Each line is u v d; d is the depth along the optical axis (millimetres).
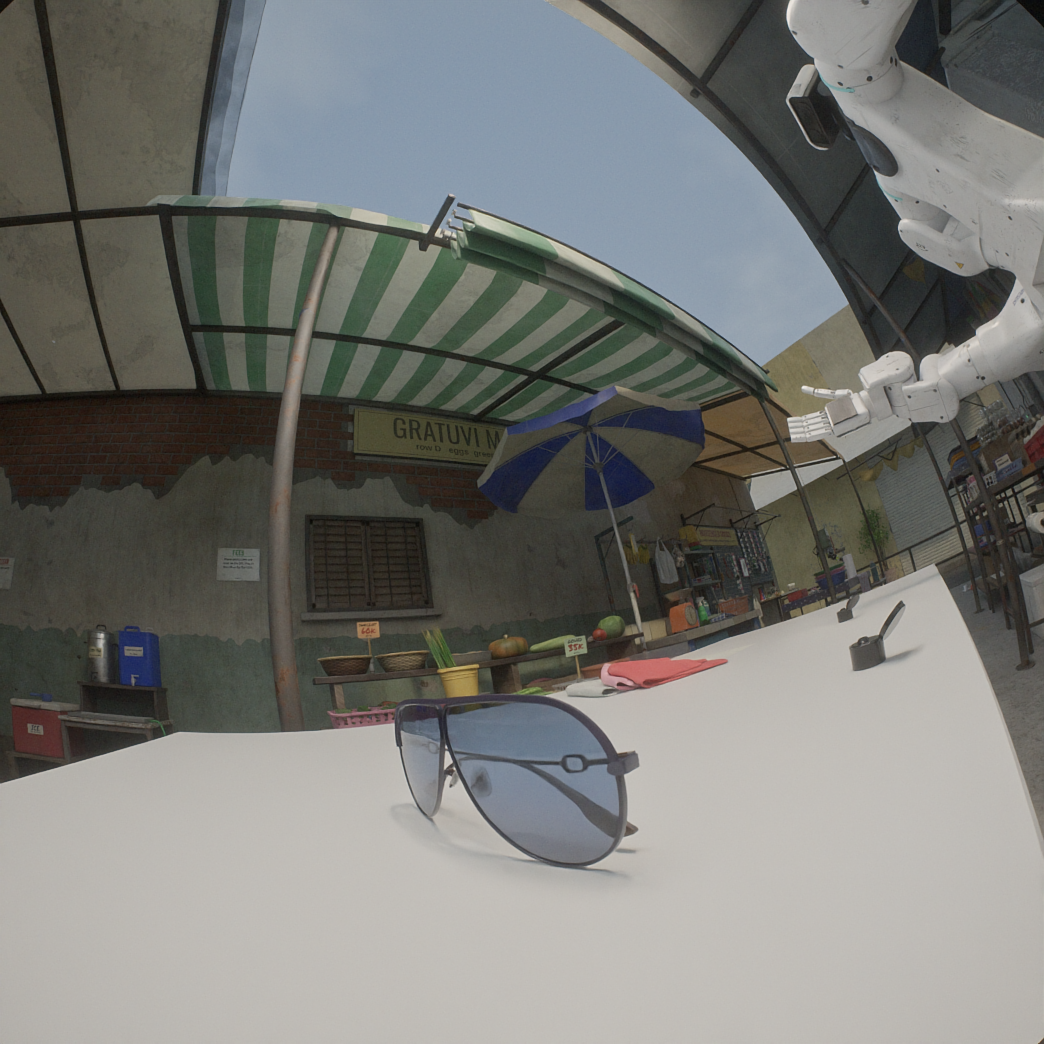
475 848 115
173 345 1811
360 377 2616
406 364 2511
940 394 336
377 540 2726
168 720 1479
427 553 2909
